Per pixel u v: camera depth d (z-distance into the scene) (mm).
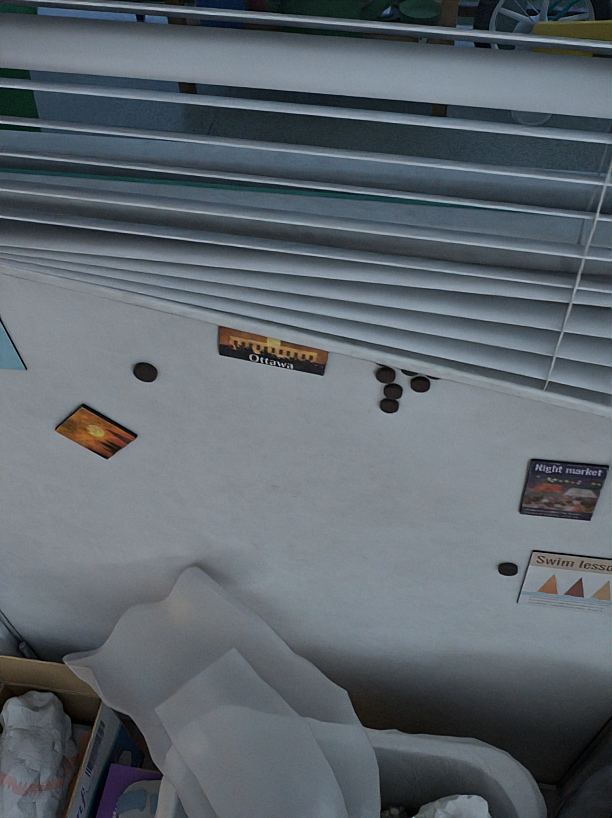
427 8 2487
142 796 1063
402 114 382
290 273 460
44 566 944
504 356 495
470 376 502
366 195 500
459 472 658
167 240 476
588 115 361
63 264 487
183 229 469
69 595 1001
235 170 502
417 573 804
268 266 462
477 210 466
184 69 379
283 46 370
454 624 881
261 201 476
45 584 986
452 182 484
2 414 704
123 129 411
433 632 907
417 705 1100
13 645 1152
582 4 2950
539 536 713
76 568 933
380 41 365
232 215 435
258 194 481
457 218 461
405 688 1057
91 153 514
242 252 468
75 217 471
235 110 2559
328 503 729
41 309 586
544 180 481
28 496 815
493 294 446
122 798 1070
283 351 573
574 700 994
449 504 697
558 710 1029
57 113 2581
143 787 1077
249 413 643
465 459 642
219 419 656
